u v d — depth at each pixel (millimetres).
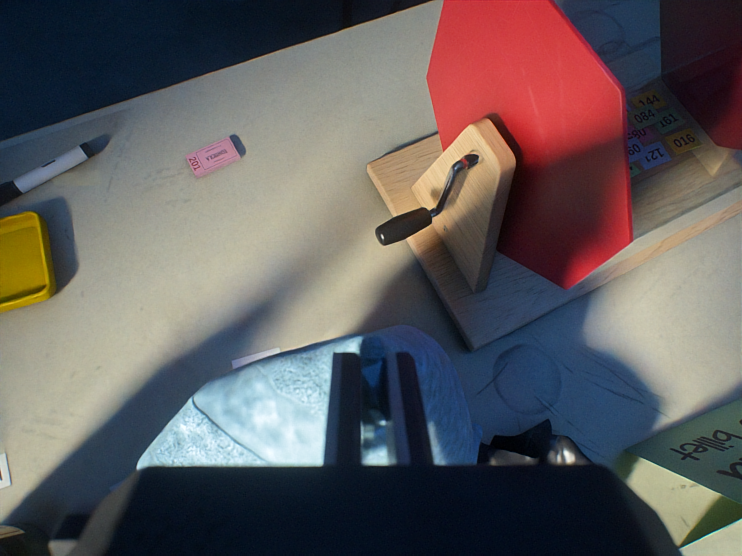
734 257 597
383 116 642
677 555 96
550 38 323
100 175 597
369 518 91
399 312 557
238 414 205
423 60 674
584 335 557
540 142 377
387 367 154
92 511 479
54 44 1564
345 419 131
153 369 525
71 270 557
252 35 1609
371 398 156
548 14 316
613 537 88
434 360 253
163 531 88
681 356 554
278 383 195
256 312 550
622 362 549
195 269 563
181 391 519
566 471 100
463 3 391
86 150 590
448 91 468
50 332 533
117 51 1565
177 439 221
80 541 98
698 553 489
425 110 648
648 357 552
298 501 94
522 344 551
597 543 87
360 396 143
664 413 533
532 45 341
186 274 561
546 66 337
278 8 1651
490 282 550
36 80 1517
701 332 564
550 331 557
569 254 403
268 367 208
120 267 560
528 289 549
